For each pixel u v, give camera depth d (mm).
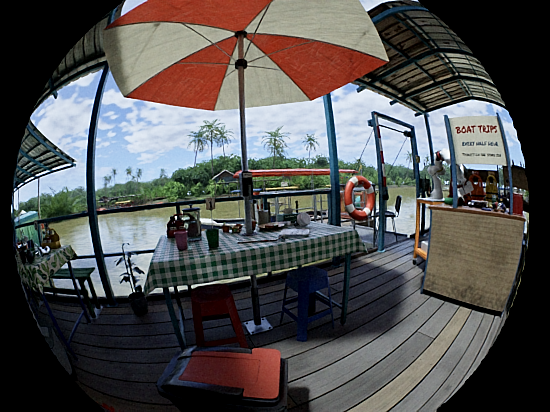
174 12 663
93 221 1540
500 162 766
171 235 1419
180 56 1289
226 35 1239
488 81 967
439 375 584
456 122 1132
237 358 594
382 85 3014
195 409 471
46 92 877
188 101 1942
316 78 1724
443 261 1396
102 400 380
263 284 2323
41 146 2217
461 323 945
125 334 1240
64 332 865
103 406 300
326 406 699
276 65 1659
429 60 1851
